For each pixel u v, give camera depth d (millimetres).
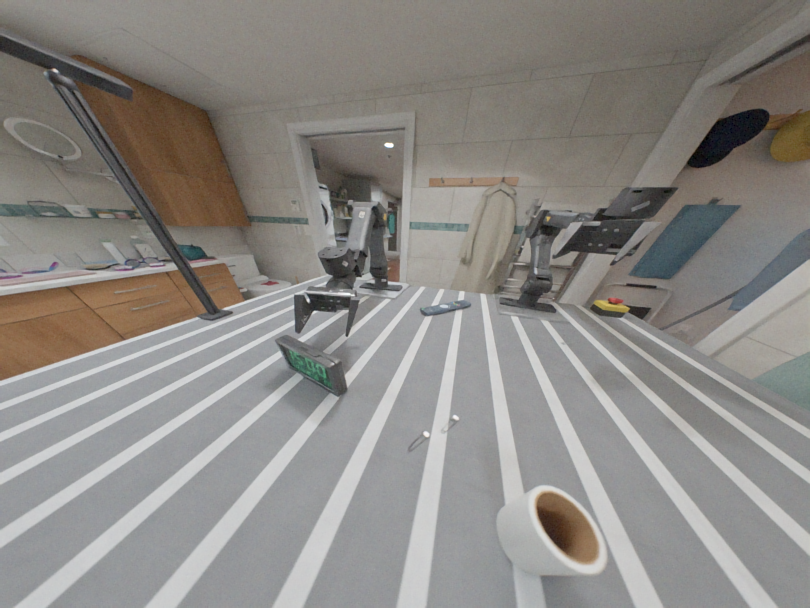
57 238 1172
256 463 238
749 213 1093
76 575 160
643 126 1022
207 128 1551
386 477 230
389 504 208
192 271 507
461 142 1245
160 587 156
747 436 294
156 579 160
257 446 256
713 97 859
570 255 1341
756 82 873
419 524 195
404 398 335
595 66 959
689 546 188
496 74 1054
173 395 323
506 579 166
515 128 1148
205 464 235
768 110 903
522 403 334
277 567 167
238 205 1871
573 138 1110
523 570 169
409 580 164
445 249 1650
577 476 238
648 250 1289
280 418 293
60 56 301
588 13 745
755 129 865
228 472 229
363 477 229
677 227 1188
